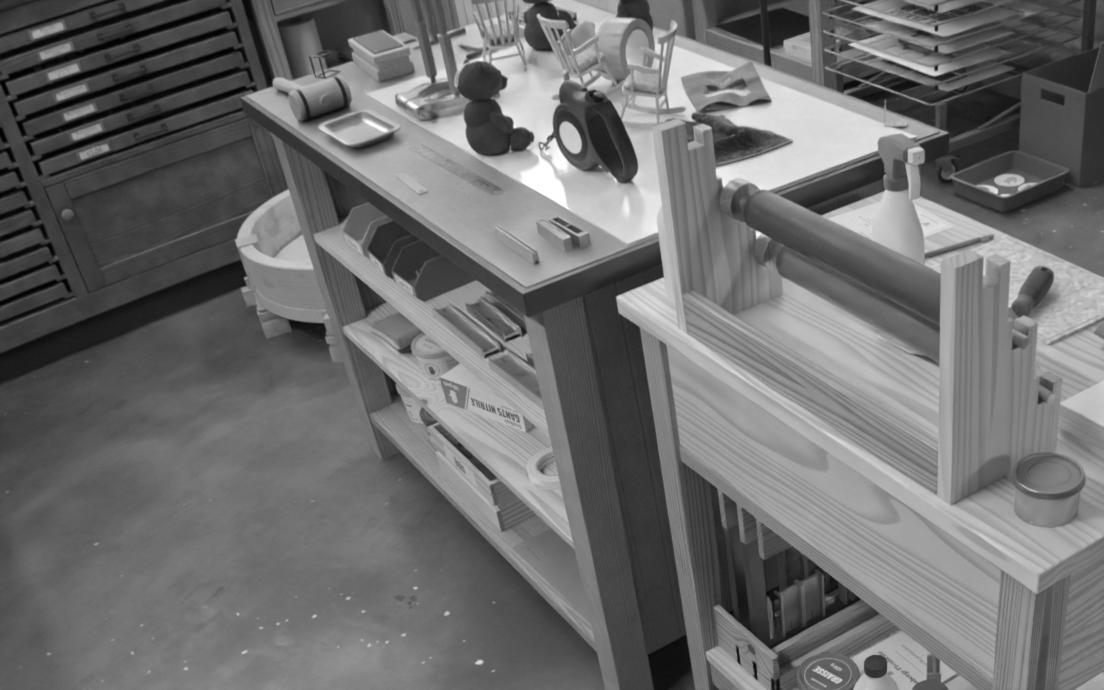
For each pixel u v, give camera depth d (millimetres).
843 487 1610
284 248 3799
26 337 3656
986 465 1401
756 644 2120
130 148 3559
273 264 3416
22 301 3598
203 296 3940
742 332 1602
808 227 1512
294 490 3112
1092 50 4012
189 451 3299
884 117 2085
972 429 1353
